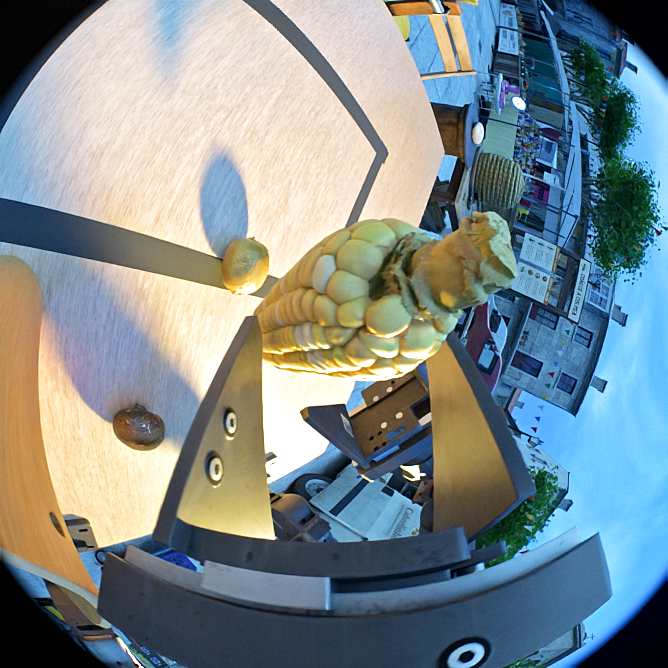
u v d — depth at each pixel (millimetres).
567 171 4199
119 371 185
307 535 323
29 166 50
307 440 603
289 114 222
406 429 198
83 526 135
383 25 218
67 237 108
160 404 237
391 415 222
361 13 178
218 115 164
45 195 76
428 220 2102
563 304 1989
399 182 483
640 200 4103
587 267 1845
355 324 58
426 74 713
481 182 1297
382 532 2298
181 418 269
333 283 59
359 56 235
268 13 113
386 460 203
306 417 161
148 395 221
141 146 127
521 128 3288
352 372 74
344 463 4584
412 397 223
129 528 213
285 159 251
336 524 2286
